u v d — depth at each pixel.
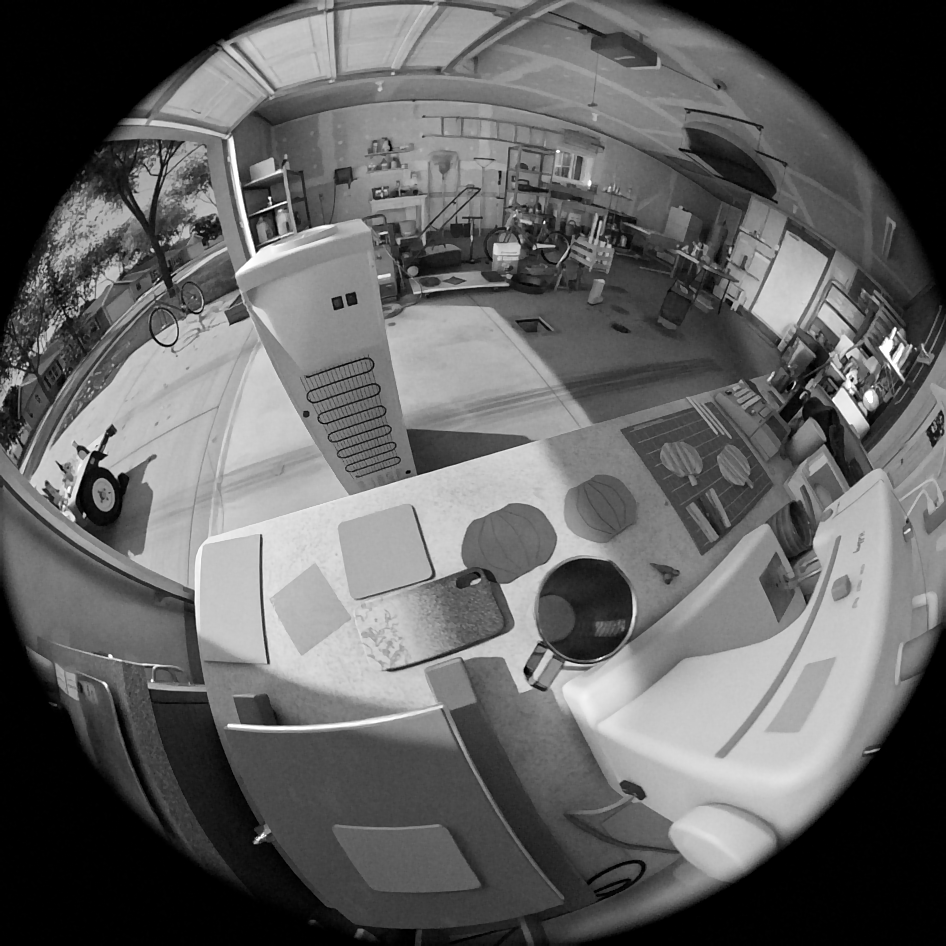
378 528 0.335
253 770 0.087
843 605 0.054
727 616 0.209
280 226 1.740
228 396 1.539
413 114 1.933
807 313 2.233
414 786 0.114
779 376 0.621
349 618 0.271
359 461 0.982
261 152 1.295
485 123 2.312
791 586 0.194
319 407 0.741
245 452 1.269
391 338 1.889
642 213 4.231
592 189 3.584
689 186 3.516
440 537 0.338
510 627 0.279
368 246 0.468
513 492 0.378
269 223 1.776
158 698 0.094
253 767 0.089
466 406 1.504
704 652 0.190
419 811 0.098
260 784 0.079
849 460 0.396
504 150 2.809
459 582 0.307
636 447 0.430
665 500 0.377
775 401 0.544
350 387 0.730
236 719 0.162
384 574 0.303
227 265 4.971
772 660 0.082
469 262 2.979
